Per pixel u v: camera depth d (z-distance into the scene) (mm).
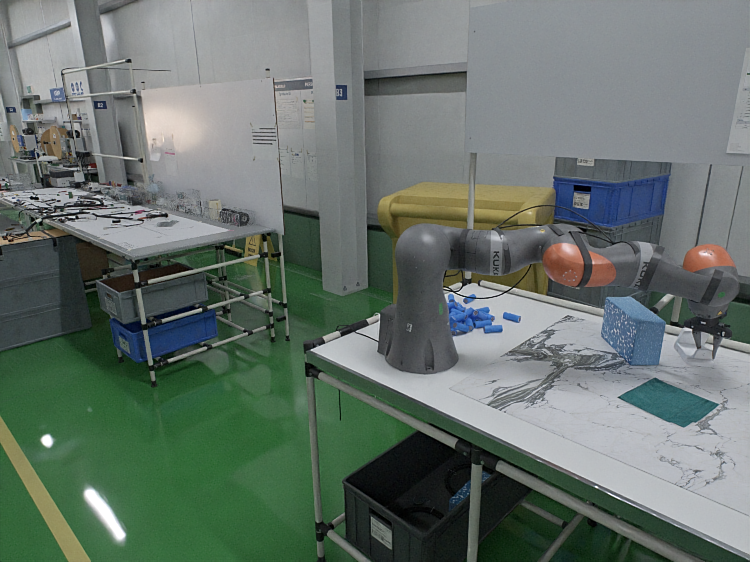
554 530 2262
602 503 1122
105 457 2796
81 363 3860
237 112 3886
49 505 2458
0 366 3836
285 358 3882
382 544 1856
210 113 4154
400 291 1596
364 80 4980
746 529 1008
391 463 2130
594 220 2917
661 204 3129
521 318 2037
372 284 5405
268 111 3619
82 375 3681
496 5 2018
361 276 5411
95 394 3428
